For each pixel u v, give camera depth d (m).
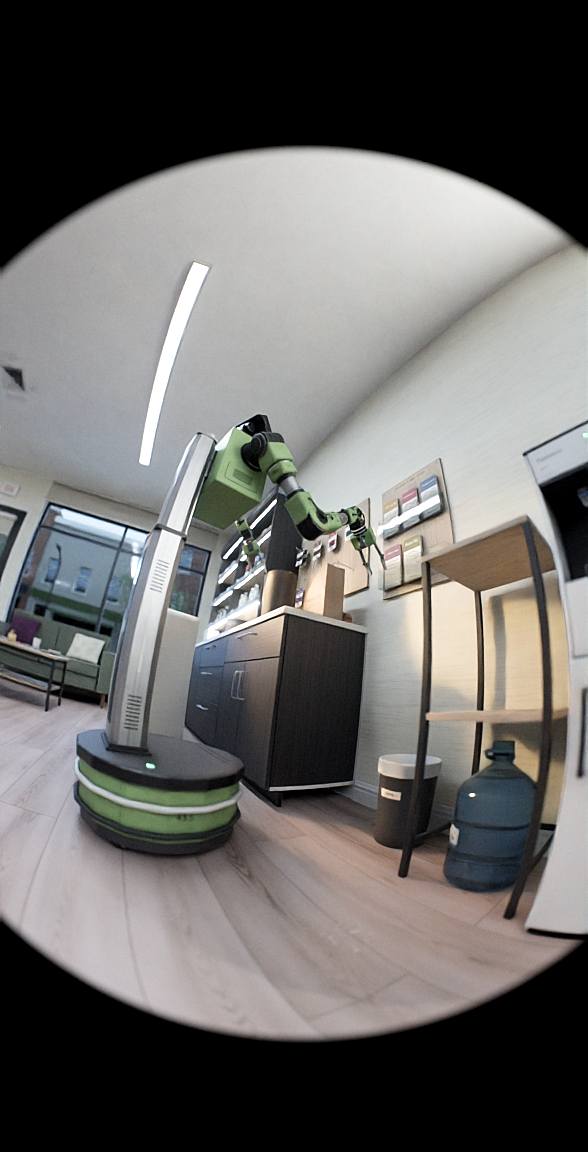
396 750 1.137
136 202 0.497
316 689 1.290
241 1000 0.143
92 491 3.546
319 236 0.932
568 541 0.538
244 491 0.996
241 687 1.530
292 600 1.731
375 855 0.677
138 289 1.182
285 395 2.212
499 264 0.819
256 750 1.203
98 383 1.937
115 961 0.147
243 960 0.239
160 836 0.502
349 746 1.307
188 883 0.443
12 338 1.148
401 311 1.371
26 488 3.001
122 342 1.591
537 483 0.516
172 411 2.374
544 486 0.502
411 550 1.335
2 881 0.168
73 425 2.378
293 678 1.246
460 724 0.930
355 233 0.888
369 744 1.278
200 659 2.577
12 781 0.542
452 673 1.028
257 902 0.423
